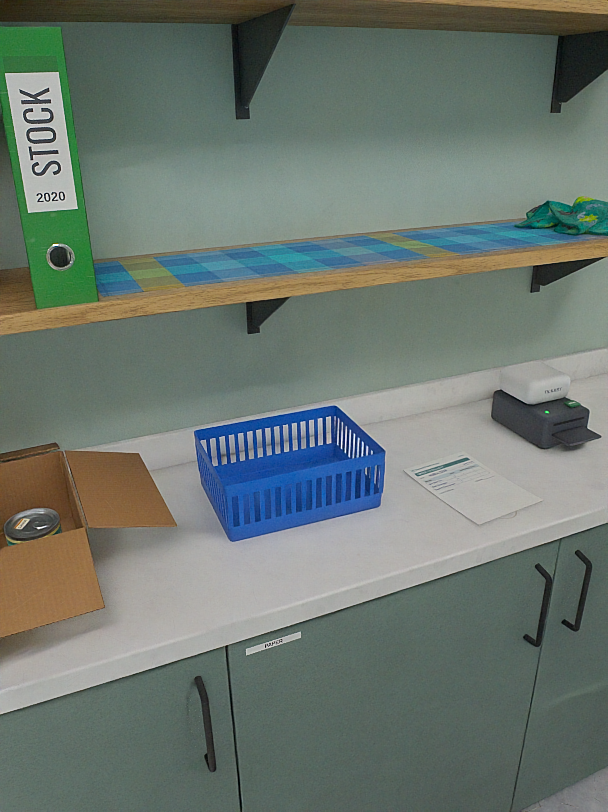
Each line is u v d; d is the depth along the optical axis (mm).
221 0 824
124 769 940
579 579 1209
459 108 1277
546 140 1383
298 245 1178
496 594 1127
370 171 1253
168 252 1151
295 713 1038
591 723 1435
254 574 995
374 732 1136
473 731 1258
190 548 1057
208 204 1156
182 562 1024
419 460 1303
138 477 1060
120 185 1088
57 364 1155
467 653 1157
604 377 1674
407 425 1445
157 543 1070
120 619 910
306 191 1218
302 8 908
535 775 1422
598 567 1219
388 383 1454
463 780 1311
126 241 1125
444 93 1253
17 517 949
